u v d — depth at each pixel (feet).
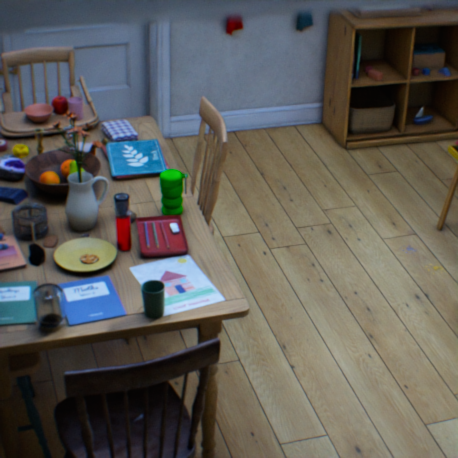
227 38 18.539
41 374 12.842
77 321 9.824
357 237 16.372
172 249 11.070
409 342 14.018
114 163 12.637
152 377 8.723
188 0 2.782
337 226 16.632
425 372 13.459
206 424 11.342
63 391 12.591
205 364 9.038
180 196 11.694
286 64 19.256
